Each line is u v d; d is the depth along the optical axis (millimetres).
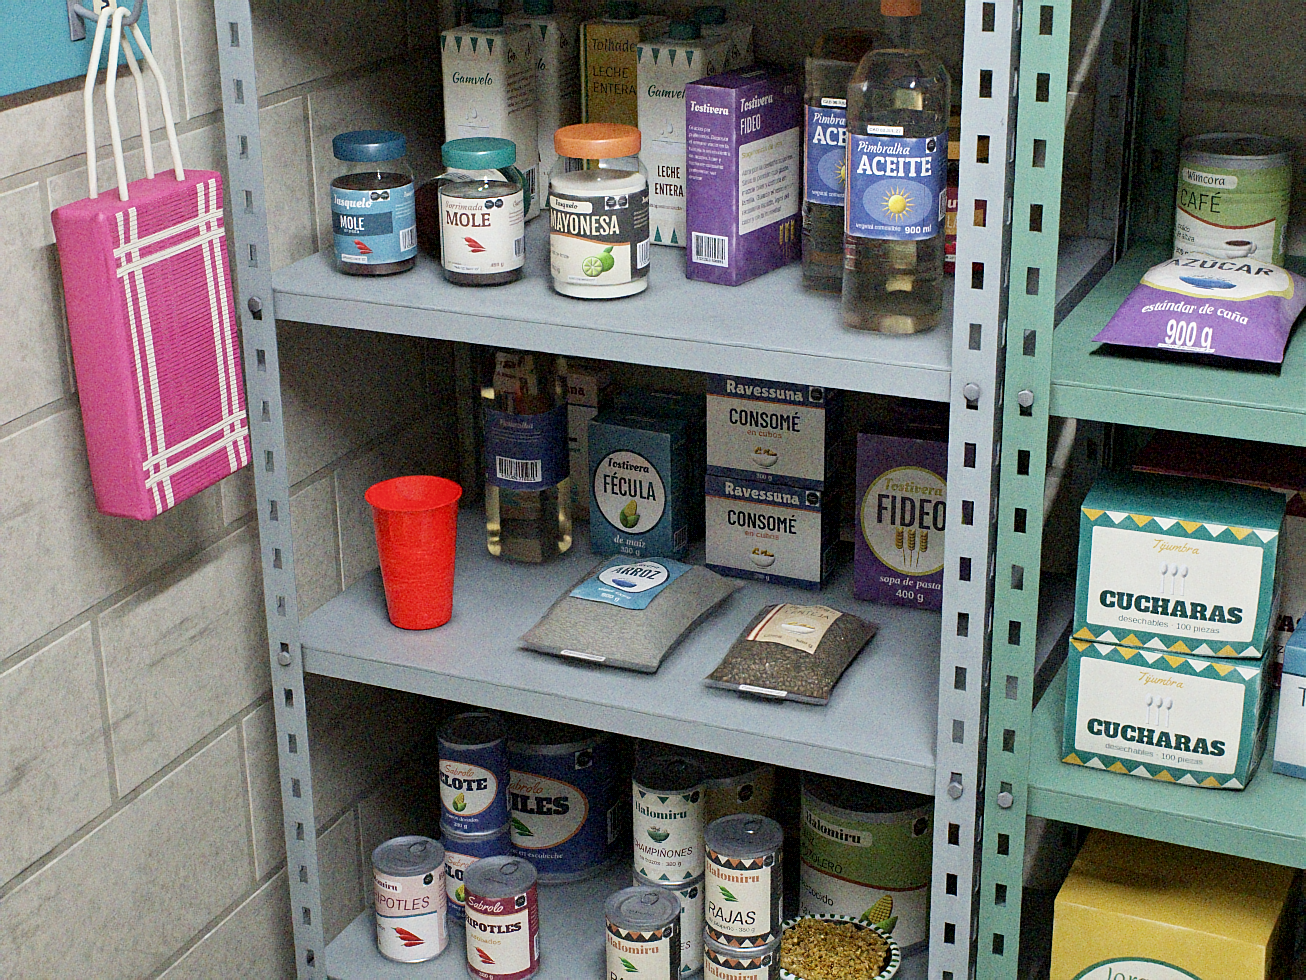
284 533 2062
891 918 2240
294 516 2222
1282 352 1696
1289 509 1923
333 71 2174
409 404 2408
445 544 2102
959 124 2044
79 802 1955
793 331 1825
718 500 2220
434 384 2455
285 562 2073
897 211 1765
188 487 1907
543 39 2171
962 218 1677
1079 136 2105
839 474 2210
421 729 2540
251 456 1950
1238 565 1736
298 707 2129
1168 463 1972
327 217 2201
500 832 2296
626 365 2401
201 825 2142
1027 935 2295
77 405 1876
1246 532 1725
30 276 1796
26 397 1812
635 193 1892
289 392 2181
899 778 1877
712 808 2277
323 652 2098
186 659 2079
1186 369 1715
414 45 2312
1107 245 2076
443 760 2269
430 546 2091
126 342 1772
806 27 2182
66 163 1820
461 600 2197
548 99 2191
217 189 1861
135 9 1744
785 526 2197
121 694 1991
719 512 2224
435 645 2098
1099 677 1818
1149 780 1828
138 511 1823
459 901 2318
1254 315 1716
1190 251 1951
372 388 2330
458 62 2116
